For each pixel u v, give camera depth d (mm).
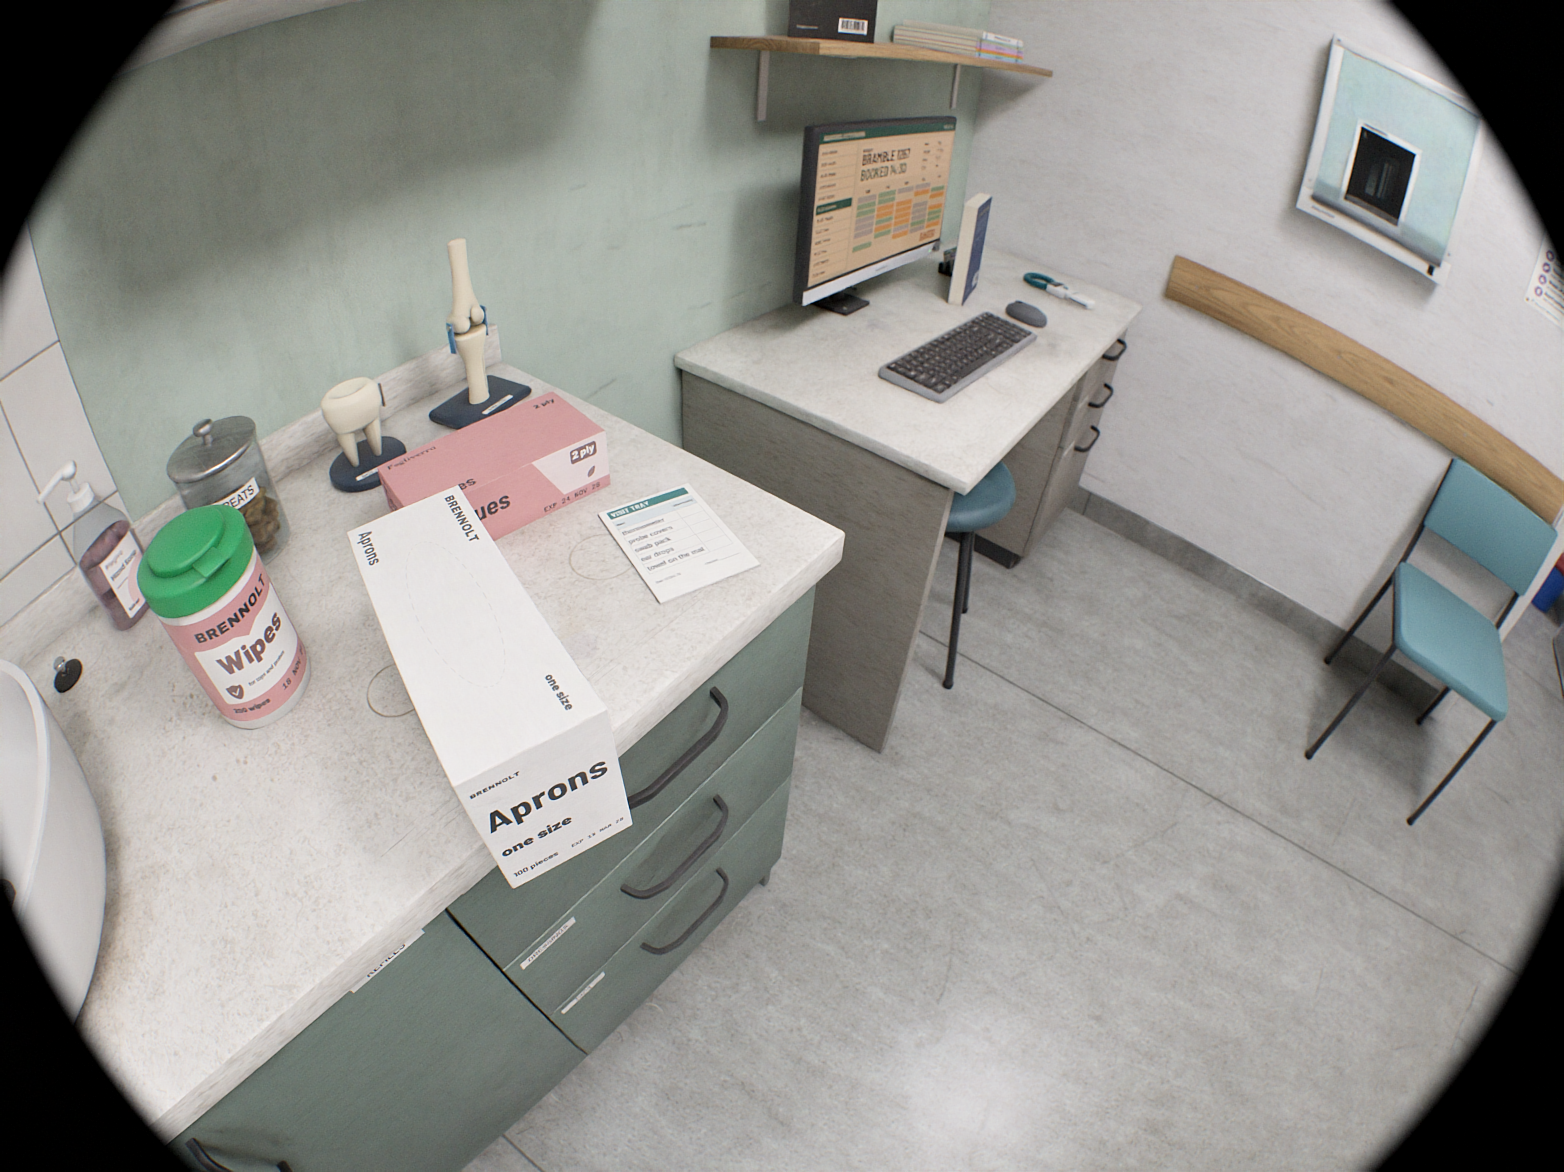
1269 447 1760
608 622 647
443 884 460
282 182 601
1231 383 1747
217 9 278
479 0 652
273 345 700
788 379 1272
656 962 998
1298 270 1447
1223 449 1864
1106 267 1813
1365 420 1513
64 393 476
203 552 428
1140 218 1666
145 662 552
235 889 413
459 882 476
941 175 1434
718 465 1429
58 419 480
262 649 494
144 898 383
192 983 348
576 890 680
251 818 460
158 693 529
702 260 1259
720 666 664
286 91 537
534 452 710
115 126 388
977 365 1328
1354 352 1434
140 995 324
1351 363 1455
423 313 865
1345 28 974
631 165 1014
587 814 460
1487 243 1015
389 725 545
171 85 417
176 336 582
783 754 993
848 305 1513
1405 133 1000
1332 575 1792
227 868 424
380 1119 543
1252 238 1488
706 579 689
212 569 419
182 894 397
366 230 730
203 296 589
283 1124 409
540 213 933
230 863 428
